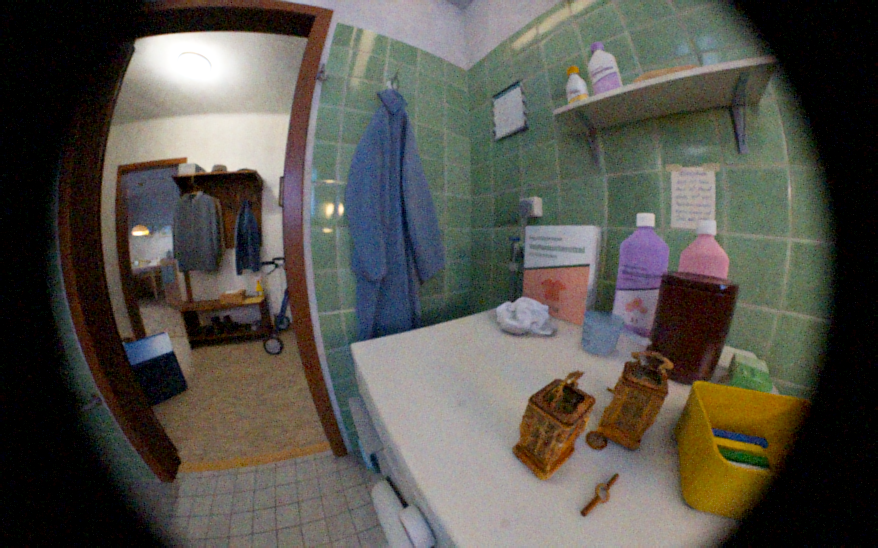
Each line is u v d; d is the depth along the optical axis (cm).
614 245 46.0
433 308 91.8
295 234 57.9
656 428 11.7
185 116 104.2
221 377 102.9
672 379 17.0
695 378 14.3
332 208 64.1
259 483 45.9
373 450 20.5
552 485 10.1
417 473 12.3
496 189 81.6
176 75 58.5
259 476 49.0
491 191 84.1
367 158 57.4
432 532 10.4
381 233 60.1
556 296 44.6
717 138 19.3
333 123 59.0
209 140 129.7
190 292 138.3
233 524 24.8
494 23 64.0
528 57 55.8
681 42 16.8
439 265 81.4
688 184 27.7
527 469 12.0
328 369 68.7
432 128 80.2
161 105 73.6
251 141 157.7
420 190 69.9
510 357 30.1
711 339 13.4
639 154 36.3
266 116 159.8
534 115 60.7
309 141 56.5
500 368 27.4
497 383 24.1
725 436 5.9
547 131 58.0
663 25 17.9
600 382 21.1
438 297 92.5
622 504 6.7
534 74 56.2
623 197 42.2
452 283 95.9
